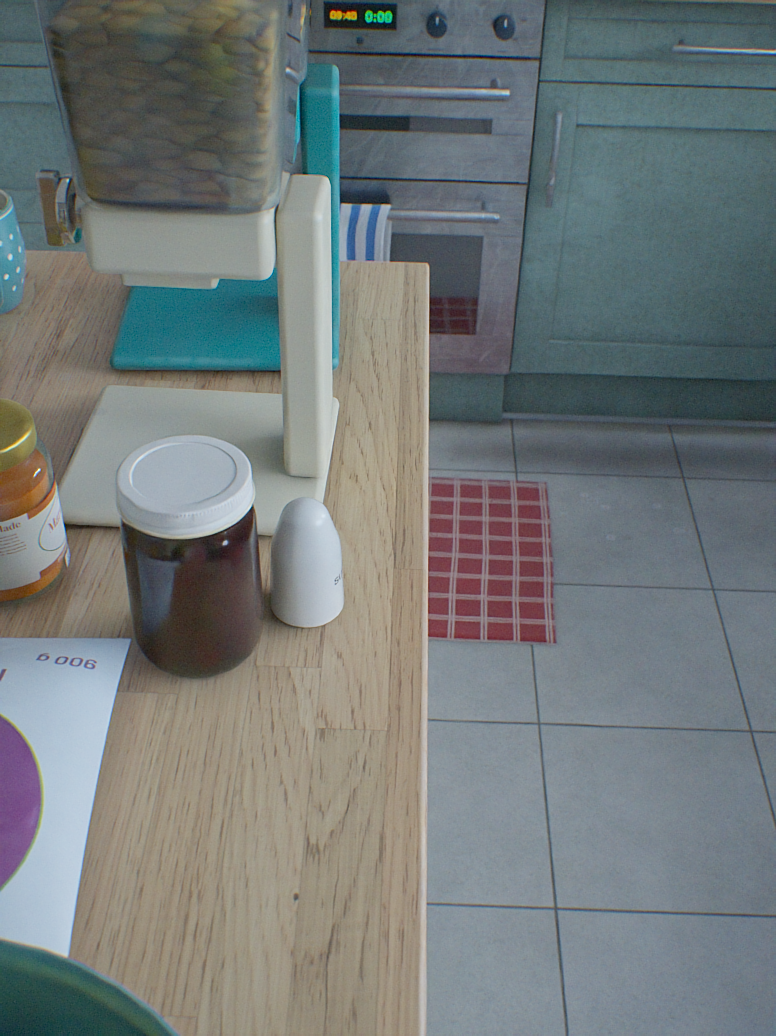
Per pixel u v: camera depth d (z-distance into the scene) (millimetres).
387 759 660
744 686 1962
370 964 564
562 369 2401
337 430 903
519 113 2065
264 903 588
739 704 1931
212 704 688
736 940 1602
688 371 2395
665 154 2128
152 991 551
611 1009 1523
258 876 600
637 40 2008
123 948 568
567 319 2339
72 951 566
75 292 1060
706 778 1813
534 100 2050
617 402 2522
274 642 728
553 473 2403
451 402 2507
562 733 1877
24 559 724
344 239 2152
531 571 2164
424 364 978
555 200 2180
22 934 529
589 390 2506
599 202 2188
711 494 2360
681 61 2027
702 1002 1532
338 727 677
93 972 454
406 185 2152
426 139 2098
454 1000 1528
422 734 675
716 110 2069
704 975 1561
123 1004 447
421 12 1966
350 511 828
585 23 1993
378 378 960
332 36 1994
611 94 2057
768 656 2016
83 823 590
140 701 689
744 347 2362
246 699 692
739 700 1938
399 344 1002
